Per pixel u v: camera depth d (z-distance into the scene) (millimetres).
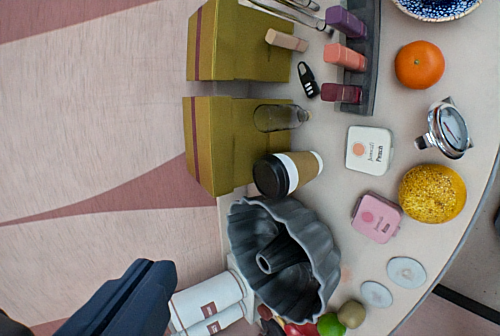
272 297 327
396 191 206
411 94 181
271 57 291
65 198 250
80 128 254
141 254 360
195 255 456
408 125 189
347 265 269
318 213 313
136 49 284
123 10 251
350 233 264
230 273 448
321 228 261
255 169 265
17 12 146
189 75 310
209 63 240
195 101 274
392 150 196
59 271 243
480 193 128
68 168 249
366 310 236
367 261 240
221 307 374
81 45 226
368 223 223
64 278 250
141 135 324
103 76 261
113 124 289
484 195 124
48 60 199
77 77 235
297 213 273
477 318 398
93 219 287
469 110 134
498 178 479
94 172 280
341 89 184
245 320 609
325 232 257
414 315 530
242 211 381
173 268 92
